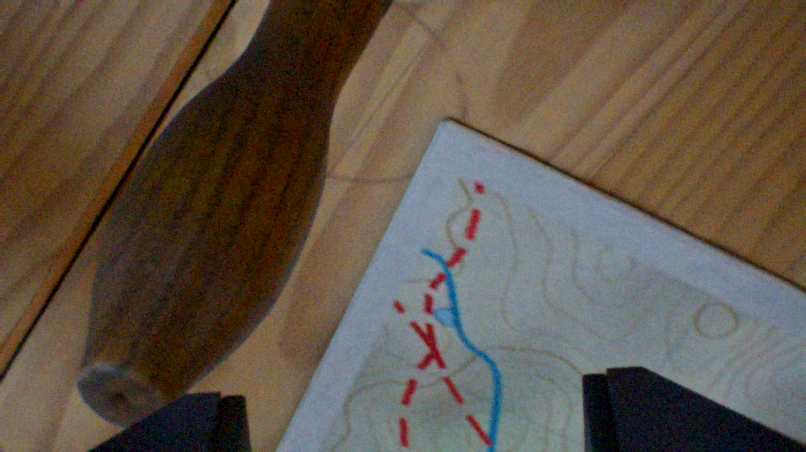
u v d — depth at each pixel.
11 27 0.502
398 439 0.555
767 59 0.440
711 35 0.440
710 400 0.183
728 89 0.448
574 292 0.498
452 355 0.526
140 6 0.485
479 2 0.454
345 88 0.482
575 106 0.465
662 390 0.186
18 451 0.618
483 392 0.532
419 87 0.475
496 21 0.456
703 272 0.481
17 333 0.583
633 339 0.503
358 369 0.541
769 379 0.498
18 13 0.498
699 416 0.179
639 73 0.453
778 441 0.173
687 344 0.498
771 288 0.478
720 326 0.491
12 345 0.588
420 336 0.525
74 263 0.562
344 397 0.550
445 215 0.495
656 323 0.497
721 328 0.491
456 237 0.498
